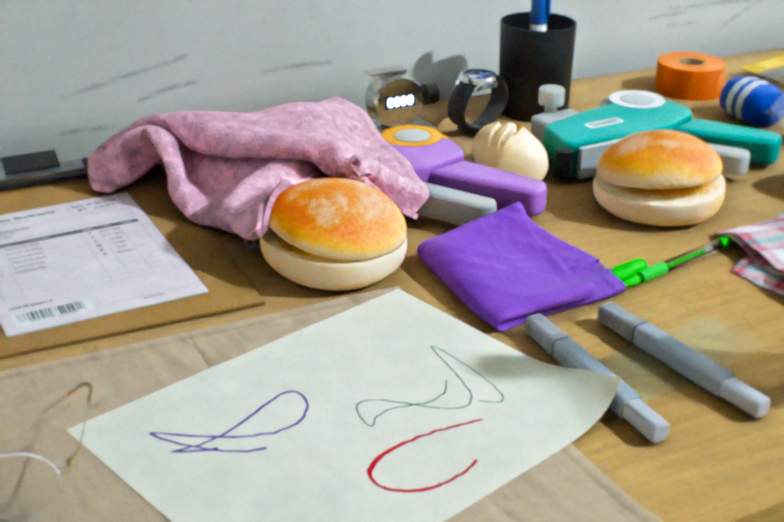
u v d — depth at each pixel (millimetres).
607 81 1349
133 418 724
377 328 828
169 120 1012
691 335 824
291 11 1176
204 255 924
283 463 683
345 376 770
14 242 939
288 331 824
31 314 833
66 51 1087
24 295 859
